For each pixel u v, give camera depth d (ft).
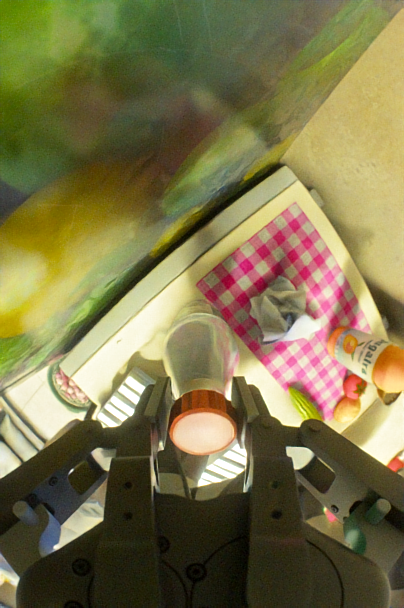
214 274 1.078
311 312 1.125
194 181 0.552
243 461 1.120
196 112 0.265
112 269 0.704
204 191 0.696
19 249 0.238
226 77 0.210
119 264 0.720
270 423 0.218
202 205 0.849
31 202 0.193
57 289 0.463
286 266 1.085
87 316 0.973
